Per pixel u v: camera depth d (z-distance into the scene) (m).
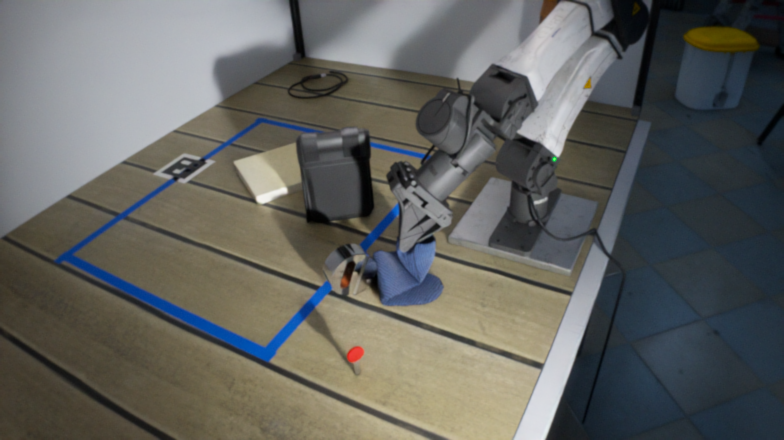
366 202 0.980
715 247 2.154
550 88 0.848
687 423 1.540
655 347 1.774
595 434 1.538
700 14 4.625
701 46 2.935
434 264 0.889
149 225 1.016
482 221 0.950
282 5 1.565
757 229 2.230
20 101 0.980
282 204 1.048
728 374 1.664
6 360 0.760
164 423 0.671
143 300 0.853
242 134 1.291
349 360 0.698
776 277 1.994
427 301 0.818
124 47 1.152
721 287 1.973
